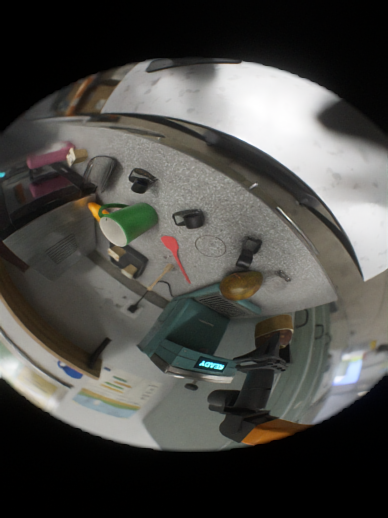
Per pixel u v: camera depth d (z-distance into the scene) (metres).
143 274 0.529
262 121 0.083
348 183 0.089
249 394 0.087
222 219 0.221
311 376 0.204
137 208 0.229
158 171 0.192
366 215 0.098
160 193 0.227
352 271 0.816
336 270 0.934
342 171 0.082
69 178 0.210
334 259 0.883
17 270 0.287
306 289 0.247
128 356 0.389
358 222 0.117
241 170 0.777
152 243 0.349
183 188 0.204
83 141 0.156
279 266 0.240
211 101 0.071
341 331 0.582
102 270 0.570
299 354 0.255
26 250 0.164
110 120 0.560
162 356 0.217
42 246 0.215
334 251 0.839
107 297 0.515
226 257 0.282
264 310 0.383
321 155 0.085
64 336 0.297
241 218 0.206
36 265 0.221
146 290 0.618
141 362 0.394
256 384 0.107
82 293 0.459
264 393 0.080
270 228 0.195
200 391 0.250
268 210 0.176
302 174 0.127
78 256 0.426
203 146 0.715
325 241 0.839
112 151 0.176
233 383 0.231
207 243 0.275
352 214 0.117
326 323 0.532
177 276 0.424
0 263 0.198
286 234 0.189
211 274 0.346
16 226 0.108
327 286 0.211
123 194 0.260
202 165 0.162
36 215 0.147
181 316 0.365
